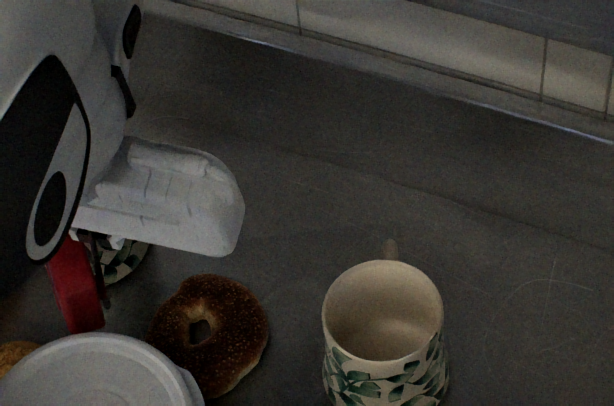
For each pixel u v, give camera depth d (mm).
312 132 947
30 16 452
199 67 946
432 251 905
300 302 888
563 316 858
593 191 843
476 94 830
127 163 617
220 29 896
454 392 828
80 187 497
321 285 896
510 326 857
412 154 909
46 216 466
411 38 840
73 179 487
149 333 856
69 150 475
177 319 860
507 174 874
